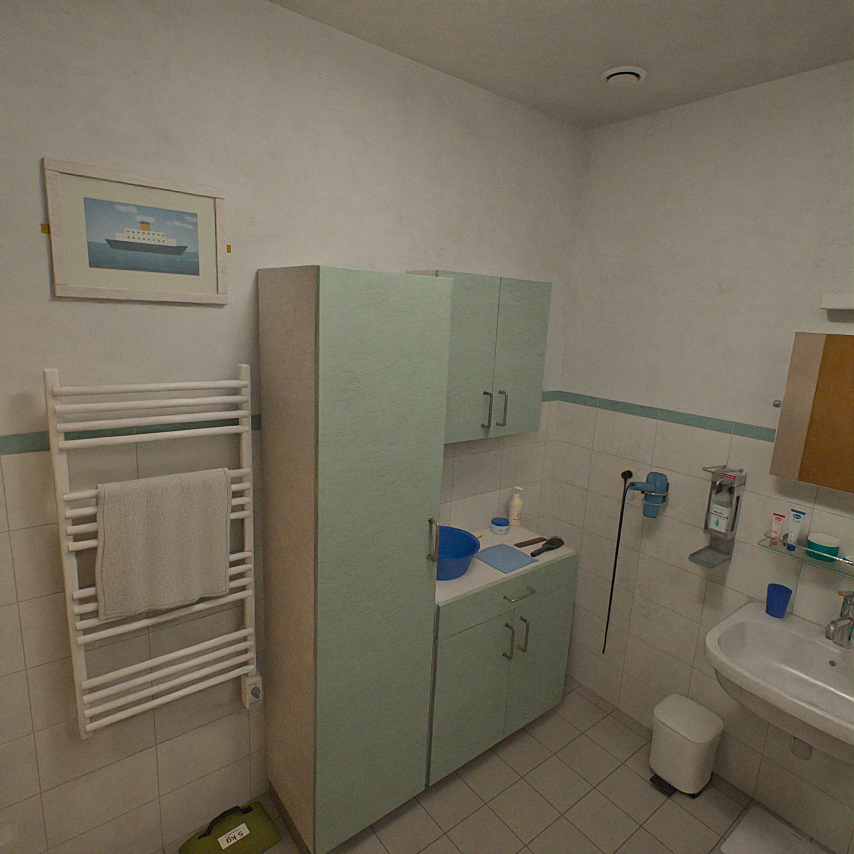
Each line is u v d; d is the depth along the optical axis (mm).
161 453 1565
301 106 1630
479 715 2100
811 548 1787
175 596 1549
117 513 1423
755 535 2015
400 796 1903
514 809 2010
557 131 2319
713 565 1984
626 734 2403
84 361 1411
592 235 2447
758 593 2025
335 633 1584
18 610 1420
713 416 2102
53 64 1259
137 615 1611
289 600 1681
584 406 2556
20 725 1475
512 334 2104
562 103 2134
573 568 2315
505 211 2222
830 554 1755
